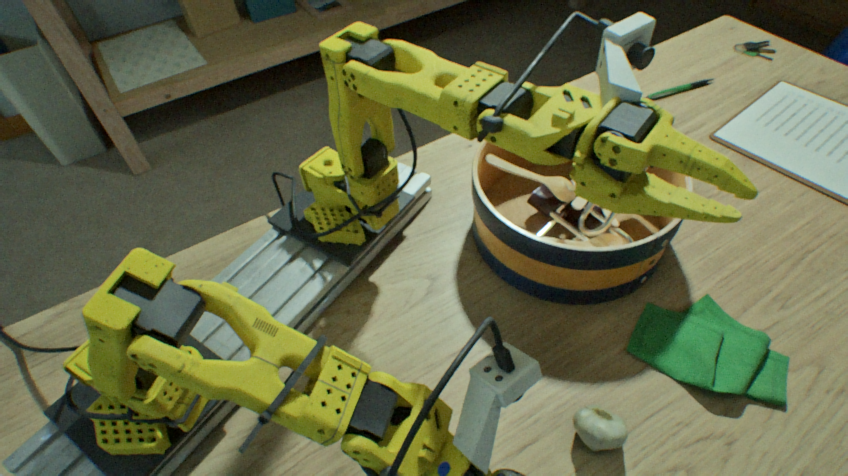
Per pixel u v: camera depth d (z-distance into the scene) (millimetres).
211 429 512
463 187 730
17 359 582
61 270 1659
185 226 1761
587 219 638
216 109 2220
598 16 2593
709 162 287
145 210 1824
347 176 520
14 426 529
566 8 2667
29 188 1937
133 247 1709
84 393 499
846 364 527
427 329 580
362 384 319
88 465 459
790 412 498
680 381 524
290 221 639
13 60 1702
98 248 1714
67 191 1914
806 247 629
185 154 2024
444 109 371
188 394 426
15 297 1595
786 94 828
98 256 1691
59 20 1521
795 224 654
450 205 708
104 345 297
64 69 1967
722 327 559
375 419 316
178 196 1864
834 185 689
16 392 555
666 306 584
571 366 541
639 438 489
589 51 2376
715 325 547
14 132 2150
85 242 1736
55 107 1859
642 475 468
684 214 319
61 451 469
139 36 2059
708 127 791
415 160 516
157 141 2090
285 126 2113
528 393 524
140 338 282
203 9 1964
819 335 550
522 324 578
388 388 332
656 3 2653
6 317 1547
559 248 519
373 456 309
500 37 2504
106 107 1743
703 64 906
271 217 645
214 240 687
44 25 1509
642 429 495
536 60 364
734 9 2568
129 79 1843
